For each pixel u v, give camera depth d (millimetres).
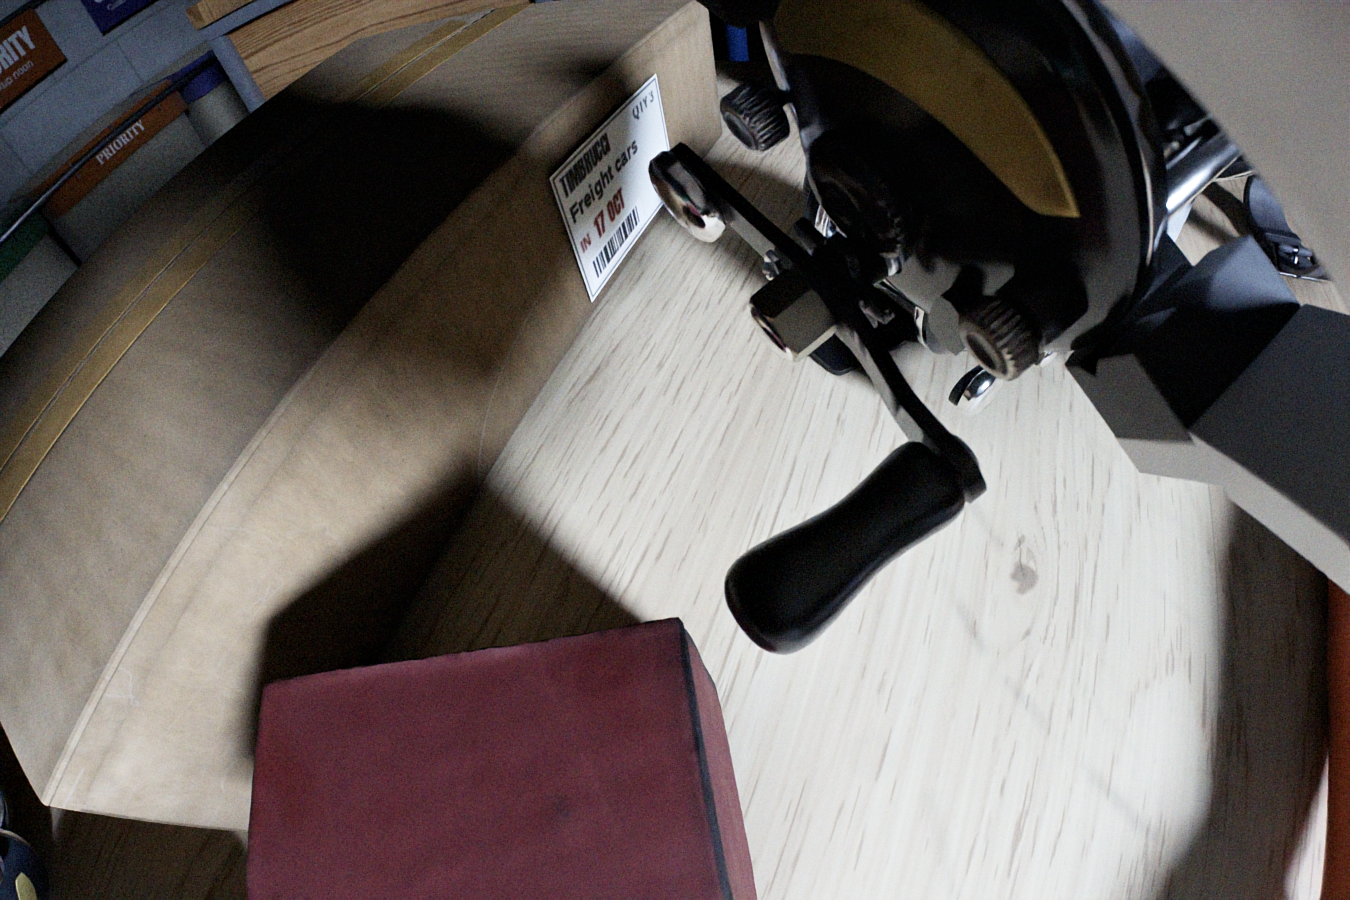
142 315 130
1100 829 94
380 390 119
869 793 108
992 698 113
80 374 123
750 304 67
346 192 140
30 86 811
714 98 230
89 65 927
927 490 55
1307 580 108
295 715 81
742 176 228
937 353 151
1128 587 119
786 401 162
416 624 143
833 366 164
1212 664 105
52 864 112
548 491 158
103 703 71
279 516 102
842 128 52
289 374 100
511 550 150
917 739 112
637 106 176
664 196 75
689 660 79
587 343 187
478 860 67
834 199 57
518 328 158
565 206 159
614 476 158
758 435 158
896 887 97
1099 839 93
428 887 65
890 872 99
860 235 57
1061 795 100
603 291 195
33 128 860
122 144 840
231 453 92
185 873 111
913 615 126
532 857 66
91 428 108
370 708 80
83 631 76
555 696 78
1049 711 109
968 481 54
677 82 197
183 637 85
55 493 98
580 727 75
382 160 146
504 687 80
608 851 66
